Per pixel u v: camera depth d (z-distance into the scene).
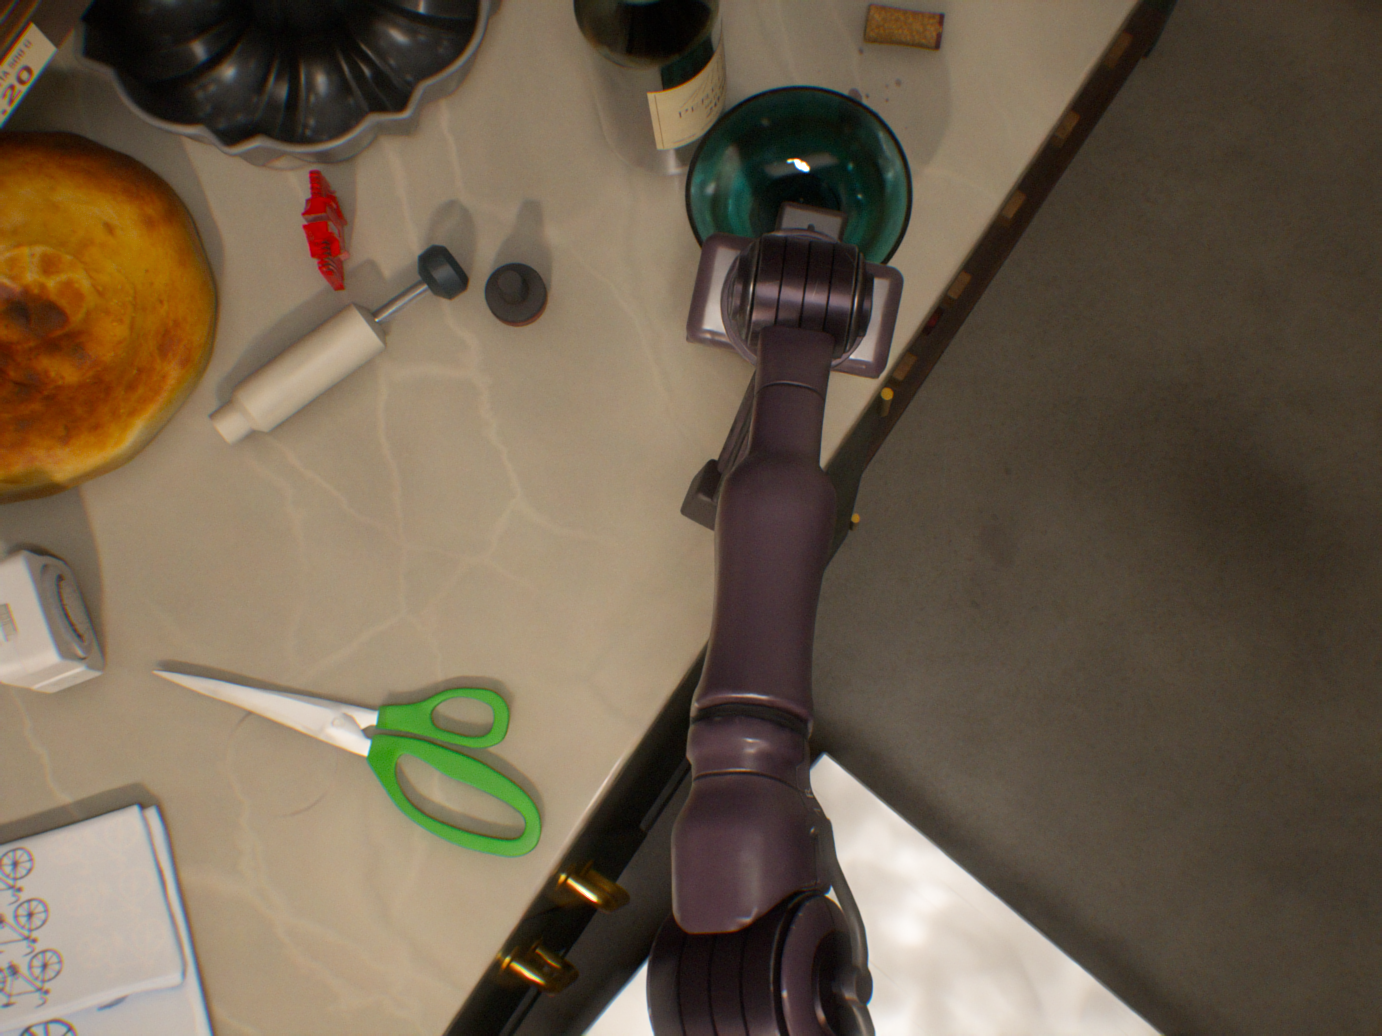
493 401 1.310
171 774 1.285
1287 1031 2.135
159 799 1.283
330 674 1.290
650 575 1.292
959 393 2.235
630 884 2.176
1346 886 2.153
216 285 1.326
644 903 2.173
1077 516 2.213
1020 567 2.208
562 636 1.289
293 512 1.305
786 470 0.898
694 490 1.051
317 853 1.276
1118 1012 1.231
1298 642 2.188
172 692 1.292
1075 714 2.185
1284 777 2.170
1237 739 2.176
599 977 2.164
